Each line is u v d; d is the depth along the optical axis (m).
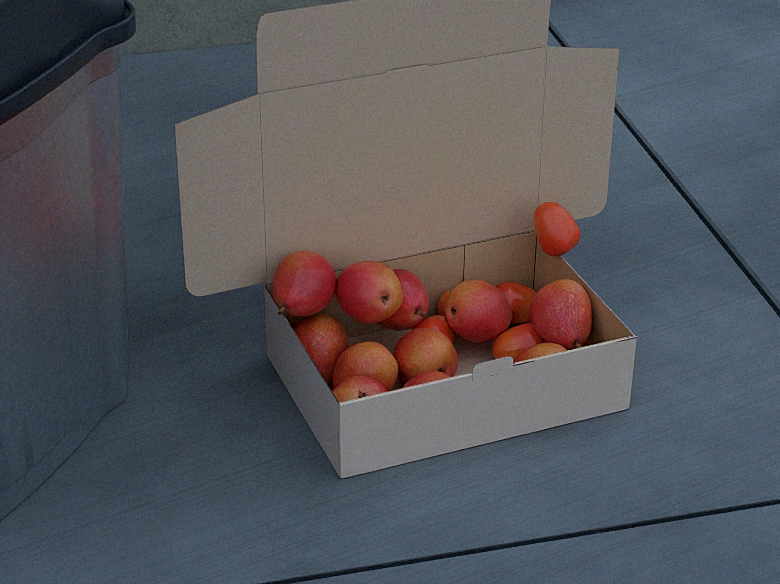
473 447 1.866
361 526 1.753
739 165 2.420
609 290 2.138
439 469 1.833
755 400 1.944
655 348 2.030
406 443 1.824
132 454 1.850
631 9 2.886
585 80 1.982
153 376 1.973
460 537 1.739
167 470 1.827
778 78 2.662
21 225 1.627
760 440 1.881
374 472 1.827
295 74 1.833
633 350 1.881
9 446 1.719
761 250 2.223
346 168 1.918
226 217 1.889
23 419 1.727
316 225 1.941
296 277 1.891
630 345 1.875
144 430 1.886
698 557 1.717
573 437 1.882
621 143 2.473
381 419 1.793
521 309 2.044
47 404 1.761
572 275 1.995
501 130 1.972
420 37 1.867
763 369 1.996
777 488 1.811
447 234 2.018
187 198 1.856
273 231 1.923
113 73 1.707
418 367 1.904
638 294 2.131
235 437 1.877
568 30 2.810
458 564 1.705
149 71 2.664
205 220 1.880
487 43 1.905
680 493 1.802
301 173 1.899
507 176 2.008
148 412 1.914
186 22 2.719
